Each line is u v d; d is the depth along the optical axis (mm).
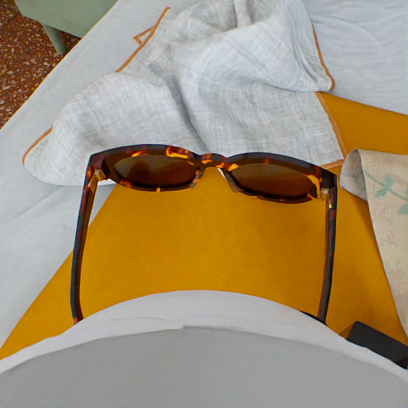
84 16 843
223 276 275
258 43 294
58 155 289
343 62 356
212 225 290
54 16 900
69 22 892
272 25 293
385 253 274
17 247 296
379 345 217
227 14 338
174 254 282
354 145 314
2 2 1178
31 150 332
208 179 306
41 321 266
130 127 304
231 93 327
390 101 337
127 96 295
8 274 288
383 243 275
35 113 356
